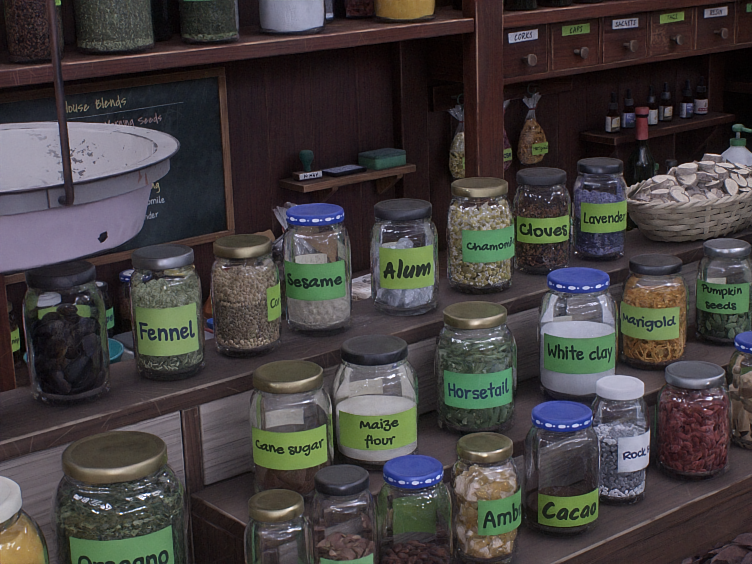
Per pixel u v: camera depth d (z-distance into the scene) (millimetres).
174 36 2789
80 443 1245
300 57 3053
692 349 1827
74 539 1193
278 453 1381
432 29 2905
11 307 2641
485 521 1409
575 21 3207
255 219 3060
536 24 3093
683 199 1894
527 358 1727
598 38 3269
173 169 2894
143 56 2494
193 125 2904
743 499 1641
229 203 2992
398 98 3222
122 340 2669
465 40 3009
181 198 2920
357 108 3179
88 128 1370
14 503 1116
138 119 2820
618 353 1820
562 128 3615
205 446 1444
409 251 1603
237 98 2970
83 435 1348
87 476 1189
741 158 3732
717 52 3901
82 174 1373
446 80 3333
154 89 2830
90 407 1374
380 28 2822
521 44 3113
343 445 1479
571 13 3154
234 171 3001
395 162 3175
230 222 3003
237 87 2965
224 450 1461
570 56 3219
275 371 1403
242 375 1455
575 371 1631
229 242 1498
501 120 3075
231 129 2976
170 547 1214
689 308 1913
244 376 1456
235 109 2972
